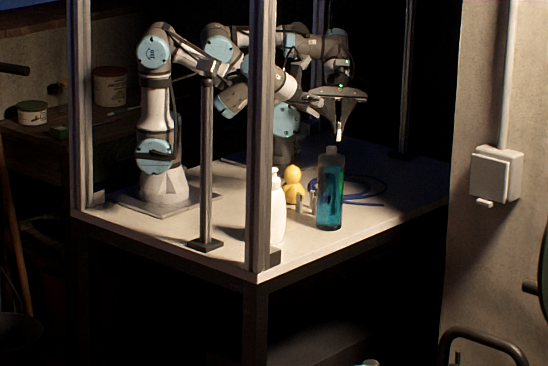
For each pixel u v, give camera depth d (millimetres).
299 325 3723
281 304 5204
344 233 3331
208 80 3095
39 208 4902
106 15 4923
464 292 3294
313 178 3659
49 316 4883
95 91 4852
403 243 5813
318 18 3991
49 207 4936
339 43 3581
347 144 3986
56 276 5013
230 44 3547
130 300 5197
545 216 3101
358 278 5454
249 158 3021
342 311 5160
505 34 3065
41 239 4766
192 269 3231
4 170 4582
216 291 5294
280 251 3130
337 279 5439
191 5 5240
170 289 5307
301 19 5321
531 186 3108
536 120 3061
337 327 3718
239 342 3617
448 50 6607
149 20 5092
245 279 3112
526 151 3095
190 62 3355
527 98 3065
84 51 3325
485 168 3101
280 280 3168
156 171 3315
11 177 4772
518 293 3195
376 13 6118
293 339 3642
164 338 4907
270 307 5176
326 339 3647
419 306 5222
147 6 5062
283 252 3208
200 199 3191
